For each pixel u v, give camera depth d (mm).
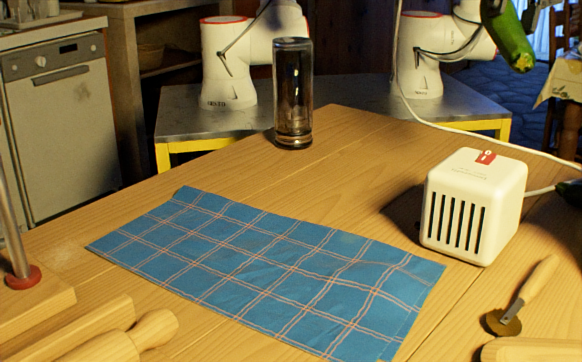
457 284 585
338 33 3148
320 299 564
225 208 735
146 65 2287
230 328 526
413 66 1385
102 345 409
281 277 600
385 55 3661
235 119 1261
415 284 572
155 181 834
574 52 1918
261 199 776
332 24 3084
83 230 698
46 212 2092
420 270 606
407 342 504
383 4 3472
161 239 674
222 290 578
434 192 611
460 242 612
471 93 1457
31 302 521
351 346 498
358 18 3248
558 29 4970
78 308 550
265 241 667
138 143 2283
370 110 1313
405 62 1393
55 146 2049
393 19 3660
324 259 631
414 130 1028
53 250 653
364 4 3299
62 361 390
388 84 1471
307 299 564
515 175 603
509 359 468
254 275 604
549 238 666
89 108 2128
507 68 4972
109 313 443
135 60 2152
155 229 696
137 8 2084
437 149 941
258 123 1233
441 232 624
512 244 656
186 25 2605
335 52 3178
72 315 539
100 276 604
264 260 630
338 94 1438
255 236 679
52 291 539
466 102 1379
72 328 421
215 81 1306
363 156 914
